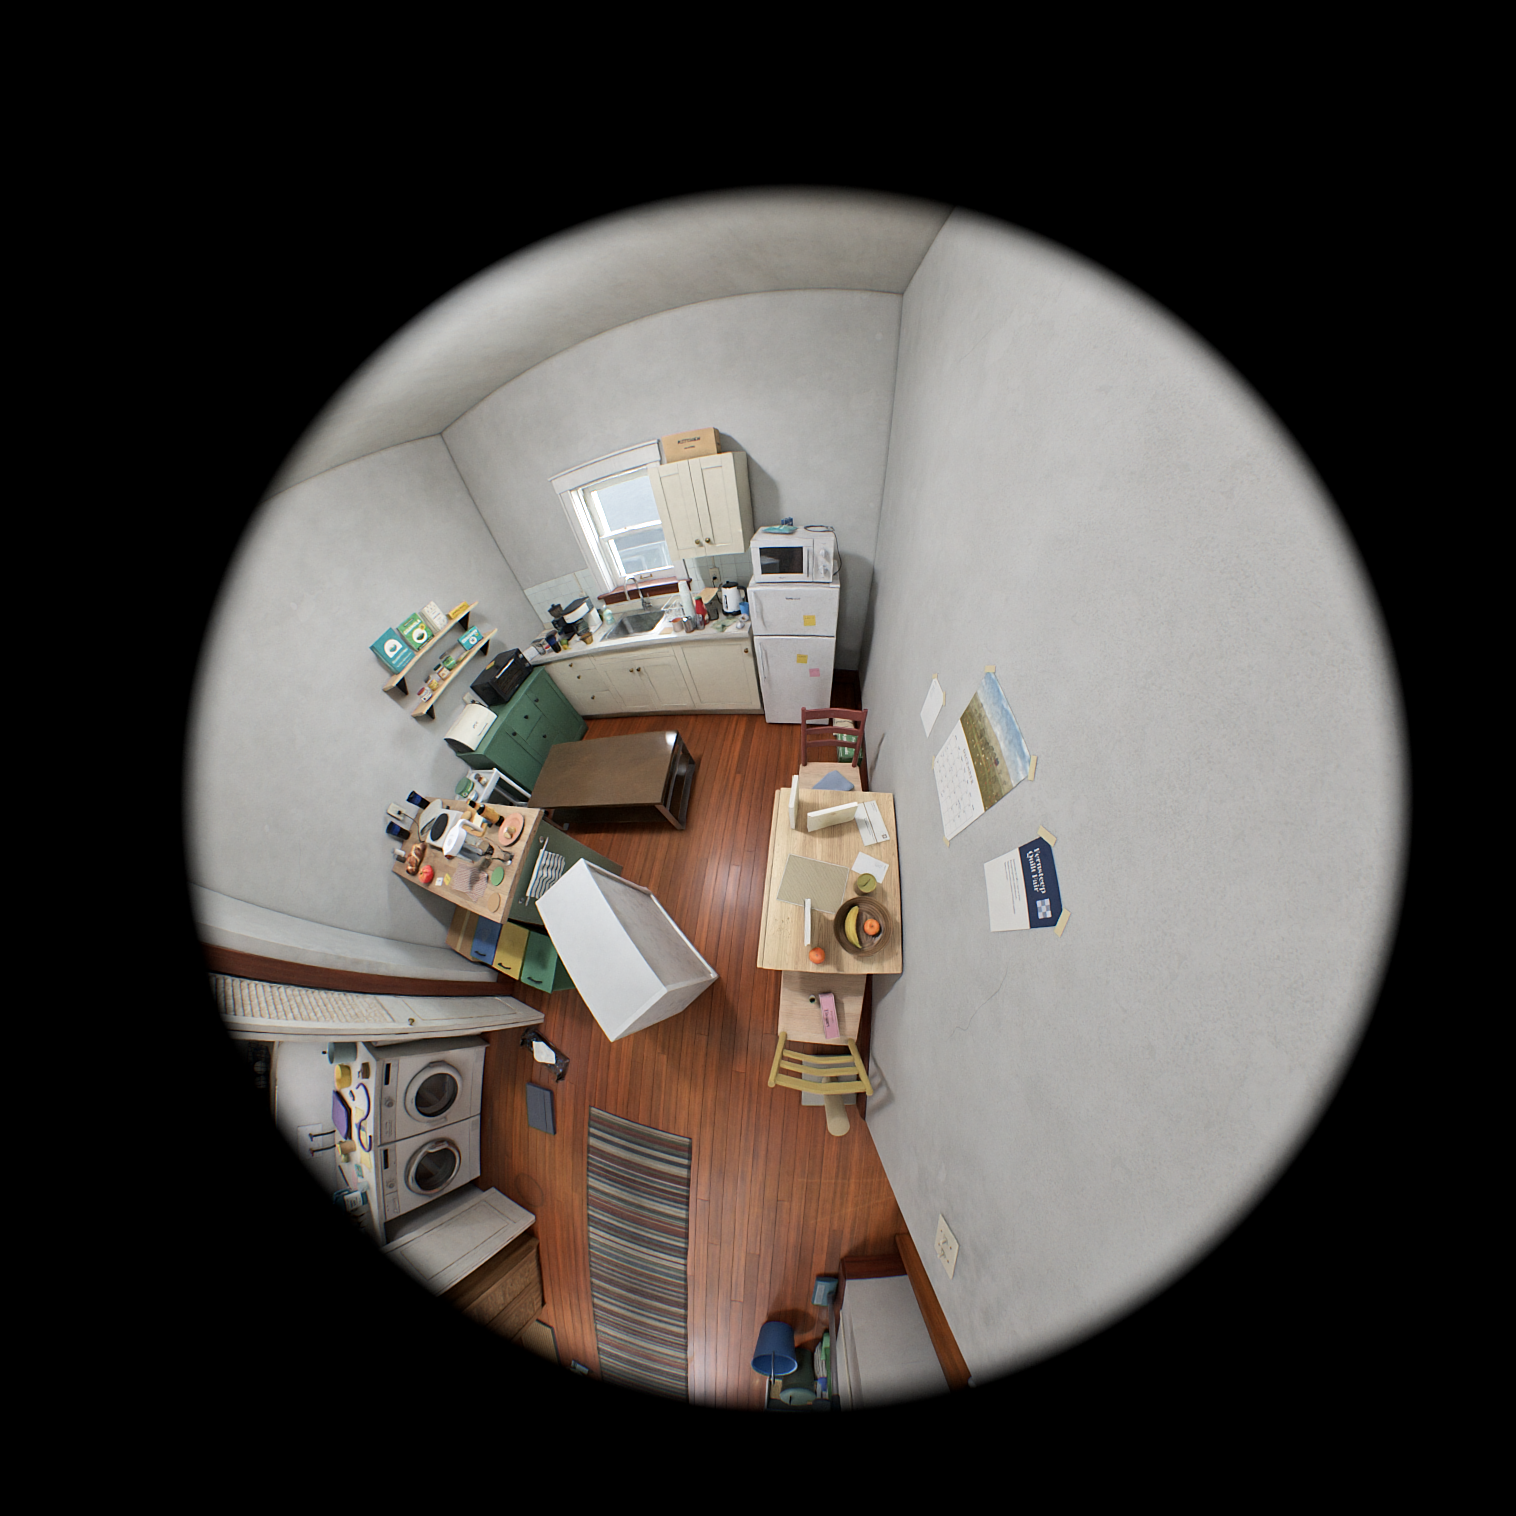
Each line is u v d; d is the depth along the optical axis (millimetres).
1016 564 404
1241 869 101
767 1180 965
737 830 2090
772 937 1069
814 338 551
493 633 1491
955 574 660
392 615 784
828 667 1968
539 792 1777
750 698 2392
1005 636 486
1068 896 328
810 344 582
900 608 1229
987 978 491
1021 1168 212
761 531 1368
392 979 642
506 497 1068
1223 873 118
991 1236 166
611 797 1737
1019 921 430
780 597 1526
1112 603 228
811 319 458
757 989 1576
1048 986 326
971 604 603
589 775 1830
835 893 1146
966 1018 528
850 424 972
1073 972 286
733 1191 916
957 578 653
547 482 1082
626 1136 1051
